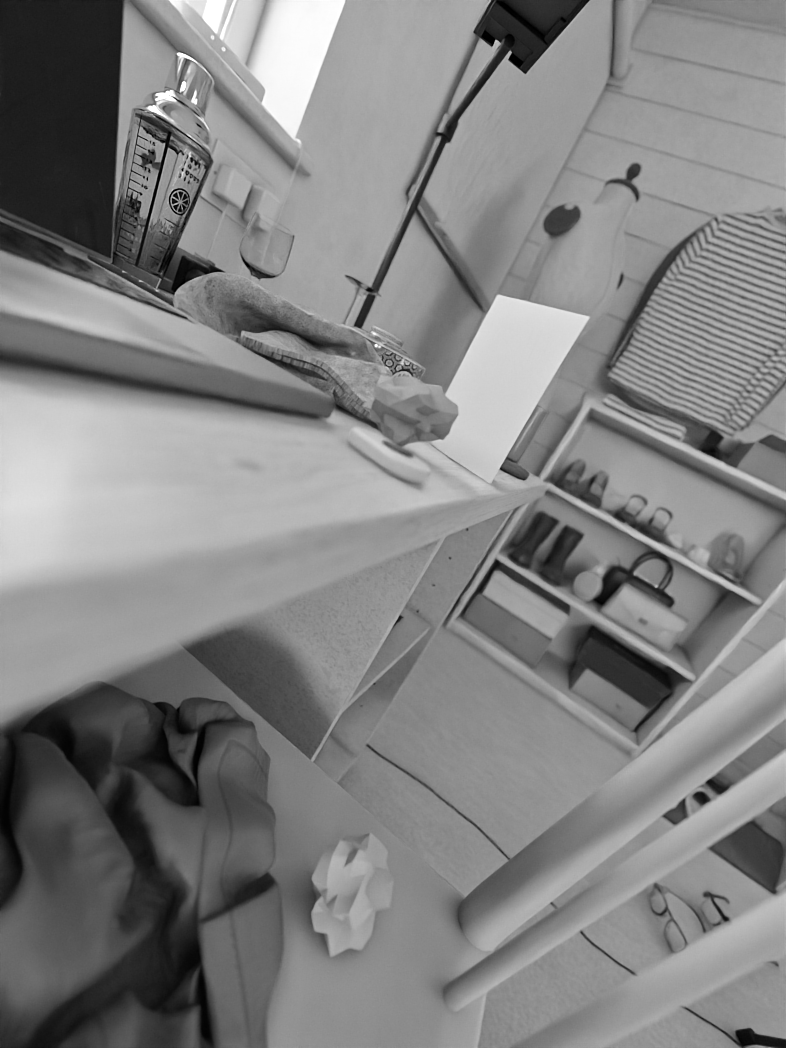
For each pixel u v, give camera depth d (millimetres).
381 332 564
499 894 341
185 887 260
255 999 247
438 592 912
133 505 97
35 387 128
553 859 321
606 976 890
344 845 325
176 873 262
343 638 503
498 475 526
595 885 269
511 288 2013
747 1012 964
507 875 342
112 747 293
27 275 180
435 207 1293
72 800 250
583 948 920
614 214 1380
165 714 353
